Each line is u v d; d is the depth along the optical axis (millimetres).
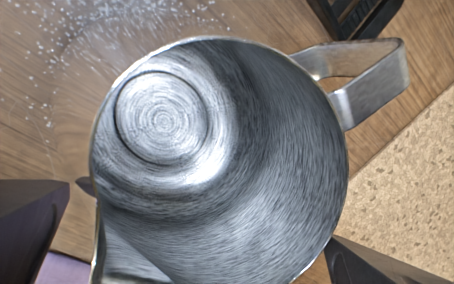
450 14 198
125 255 102
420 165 240
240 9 152
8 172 142
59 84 103
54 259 164
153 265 105
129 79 145
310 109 108
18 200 75
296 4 160
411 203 254
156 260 118
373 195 234
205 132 168
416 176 243
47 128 141
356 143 211
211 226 159
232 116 169
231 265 129
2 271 66
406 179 241
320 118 104
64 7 127
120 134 152
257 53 107
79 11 129
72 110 84
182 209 172
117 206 153
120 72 69
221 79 158
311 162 124
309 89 95
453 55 212
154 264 109
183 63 151
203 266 128
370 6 170
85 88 80
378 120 210
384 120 212
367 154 219
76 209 160
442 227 284
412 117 221
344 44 123
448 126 235
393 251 271
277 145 150
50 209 91
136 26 90
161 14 103
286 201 138
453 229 292
